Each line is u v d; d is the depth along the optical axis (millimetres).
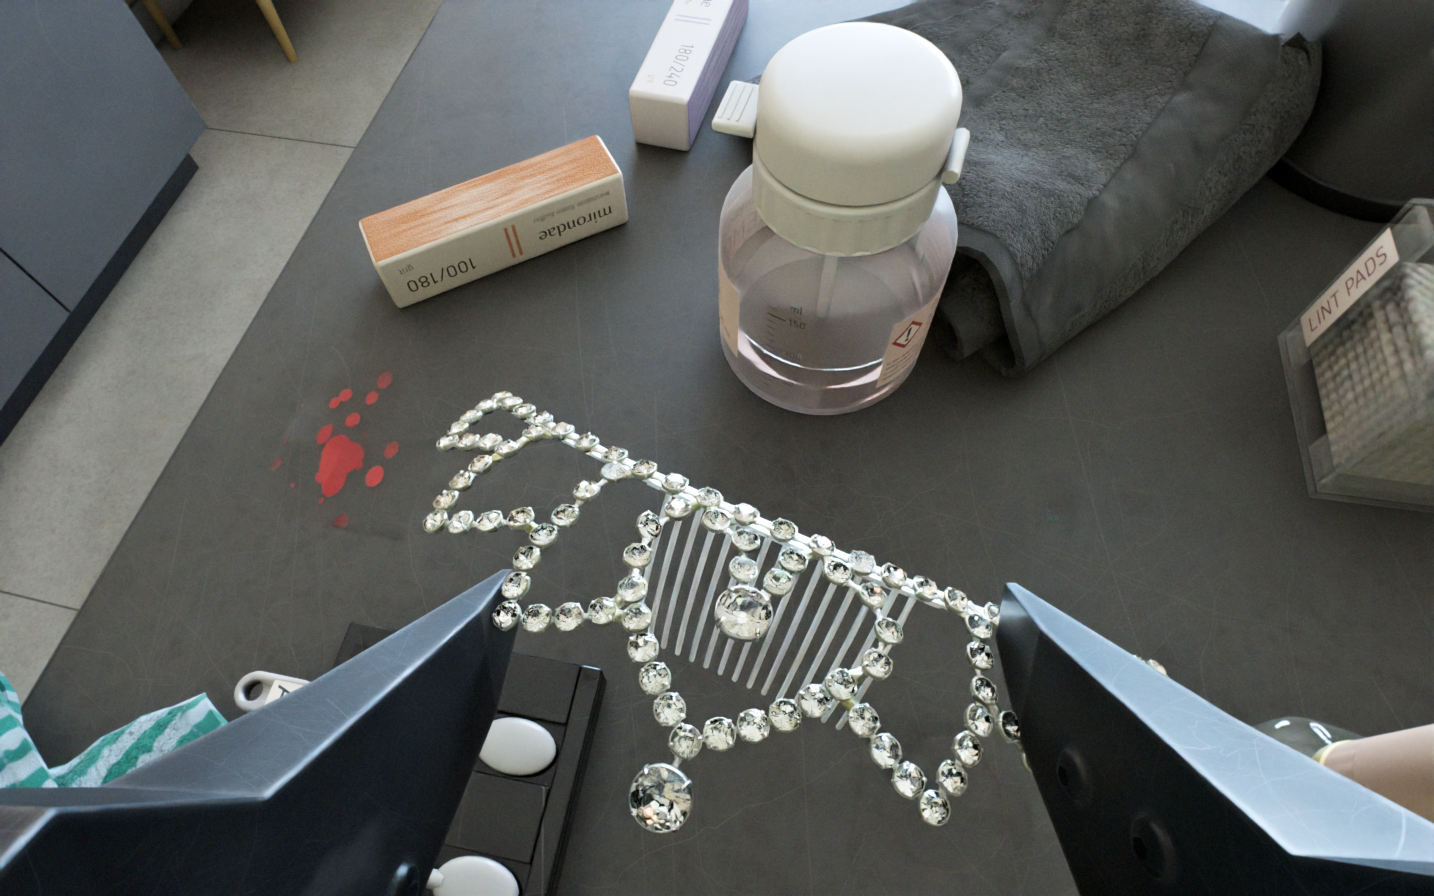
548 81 359
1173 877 80
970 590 239
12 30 1059
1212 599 234
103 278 1322
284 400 285
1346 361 249
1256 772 75
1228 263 291
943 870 205
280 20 1676
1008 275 242
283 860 76
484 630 114
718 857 209
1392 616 229
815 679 229
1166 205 270
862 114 190
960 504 252
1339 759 165
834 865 207
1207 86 280
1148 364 273
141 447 1192
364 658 98
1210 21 288
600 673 219
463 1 391
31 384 1234
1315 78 275
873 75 196
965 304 258
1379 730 215
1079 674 96
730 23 345
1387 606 230
